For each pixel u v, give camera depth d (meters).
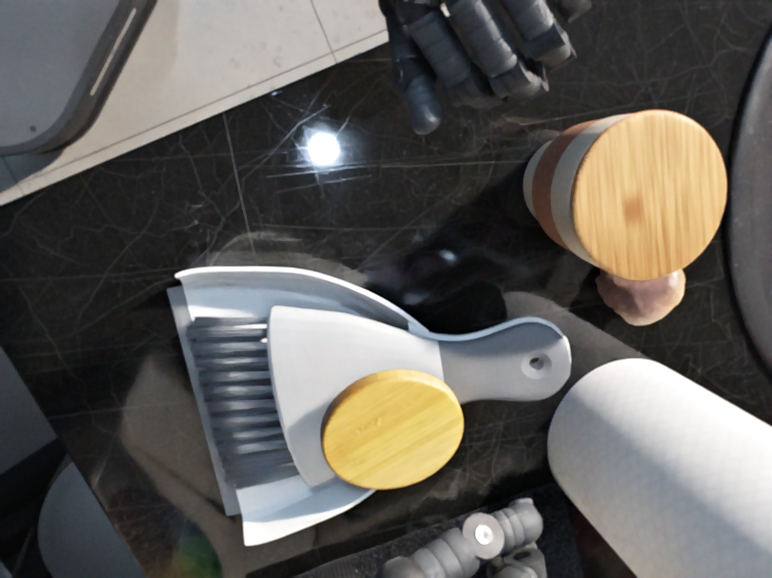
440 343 0.441
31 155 1.228
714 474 0.376
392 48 0.286
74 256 0.432
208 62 1.254
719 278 0.529
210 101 1.269
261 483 0.475
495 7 0.451
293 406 0.443
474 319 0.496
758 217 0.520
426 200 0.469
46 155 1.233
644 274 0.390
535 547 0.242
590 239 0.379
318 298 0.467
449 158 0.466
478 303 0.494
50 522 0.954
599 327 0.518
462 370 0.442
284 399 0.443
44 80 0.985
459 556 0.213
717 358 0.545
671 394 0.460
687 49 0.484
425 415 0.435
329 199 0.456
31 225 0.423
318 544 0.510
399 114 0.453
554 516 0.517
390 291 0.478
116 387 0.455
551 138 0.478
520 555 0.233
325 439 0.429
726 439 0.396
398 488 0.513
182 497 0.480
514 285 0.496
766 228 0.524
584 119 0.480
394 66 0.289
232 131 0.434
